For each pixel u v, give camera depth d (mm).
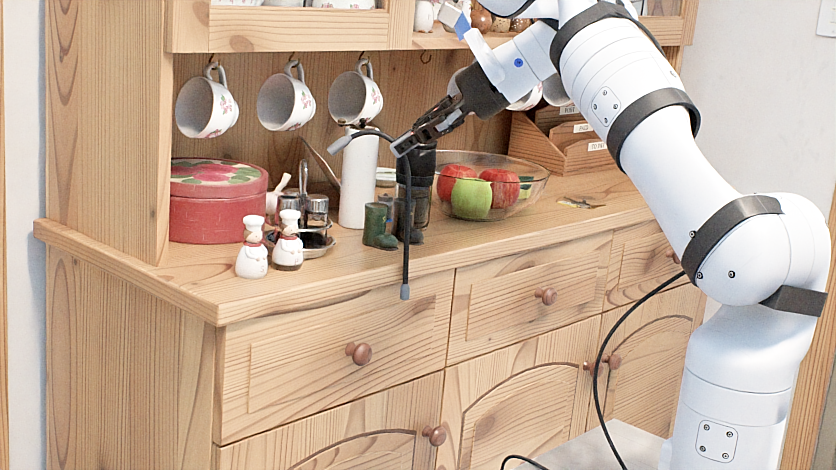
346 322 1464
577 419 2027
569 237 1825
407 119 2101
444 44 1708
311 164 1937
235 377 1338
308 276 1412
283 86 1628
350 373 1497
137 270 1385
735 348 888
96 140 1447
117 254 1429
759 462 899
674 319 2231
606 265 1967
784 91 2305
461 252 1606
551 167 2214
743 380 878
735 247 844
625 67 954
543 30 1387
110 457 1537
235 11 1362
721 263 854
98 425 1548
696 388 905
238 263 1378
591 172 2279
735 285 847
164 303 1388
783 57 2297
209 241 1507
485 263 1680
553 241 1790
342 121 1597
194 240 1502
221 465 1357
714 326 925
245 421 1370
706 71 2423
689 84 2456
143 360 1441
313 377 1441
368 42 1552
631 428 1195
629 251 2014
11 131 1527
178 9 1297
